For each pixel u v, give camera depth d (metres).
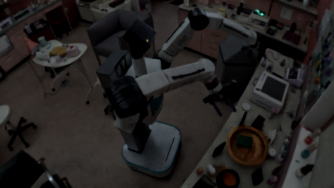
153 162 1.508
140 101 0.505
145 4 3.850
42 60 1.973
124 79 0.516
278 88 1.043
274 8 1.928
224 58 1.727
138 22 0.762
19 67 3.226
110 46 2.392
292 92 1.115
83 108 2.319
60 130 2.110
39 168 1.070
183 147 1.847
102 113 2.238
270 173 0.790
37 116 2.293
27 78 2.924
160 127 1.736
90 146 1.938
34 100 2.516
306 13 1.668
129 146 1.553
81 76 2.764
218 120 2.019
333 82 0.461
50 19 3.616
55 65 1.859
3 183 0.879
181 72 0.633
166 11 4.069
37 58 2.025
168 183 1.611
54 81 2.571
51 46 2.175
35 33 2.180
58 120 2.218
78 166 1.781
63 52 1.938
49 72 2.792
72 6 3.896
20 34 2.942
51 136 2.057
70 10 3.908
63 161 1.826
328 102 0.511
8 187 0.899
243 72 1.785
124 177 1.682
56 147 1.949
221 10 2.234
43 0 3.252
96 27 2.393
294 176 0.473
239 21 1.992
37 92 2.631
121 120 0.621
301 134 0.565
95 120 2.174
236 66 1.737
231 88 1.983
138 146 1.499
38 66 3.133
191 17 0.910
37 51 2.070
